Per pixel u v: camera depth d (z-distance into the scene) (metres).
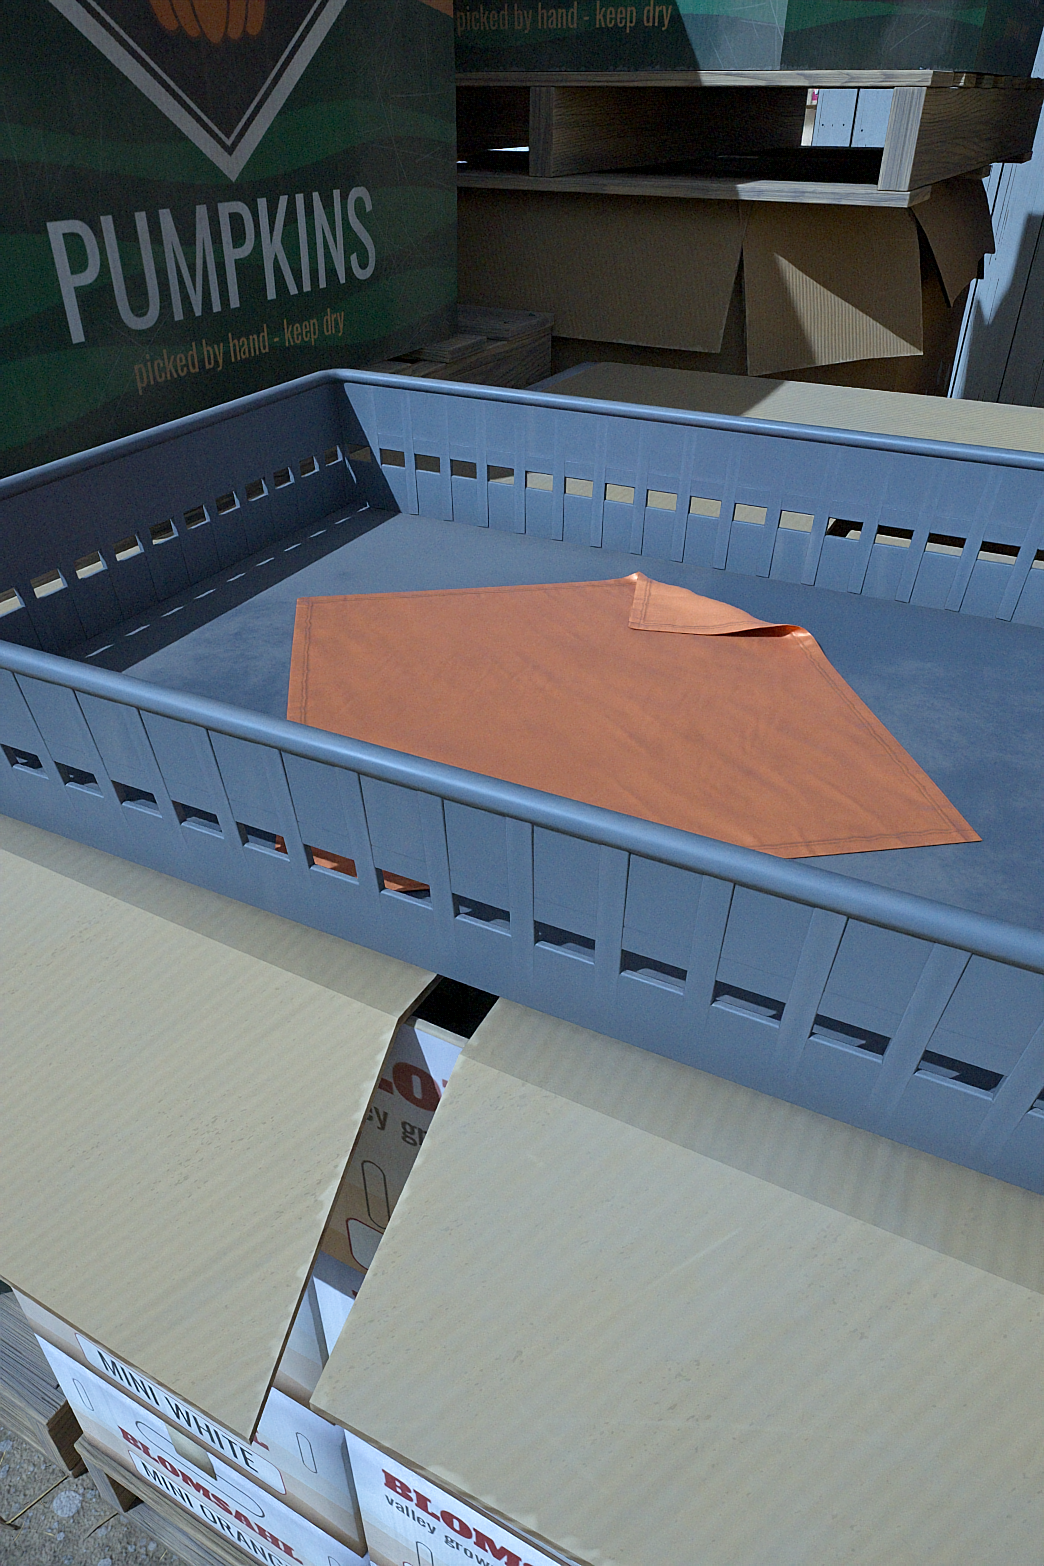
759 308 1.424
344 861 0.498
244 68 0.931
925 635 0.713
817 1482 0.323
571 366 1.586
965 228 1.738
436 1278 0.380
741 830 0.522
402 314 1.240
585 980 0.397
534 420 0.827
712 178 1.440
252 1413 0.413
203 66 0.892
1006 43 1.527
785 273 1.424
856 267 1.447
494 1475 0.348
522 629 0.717
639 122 1.630
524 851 0.367
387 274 1.193
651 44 1.315
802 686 0.649
